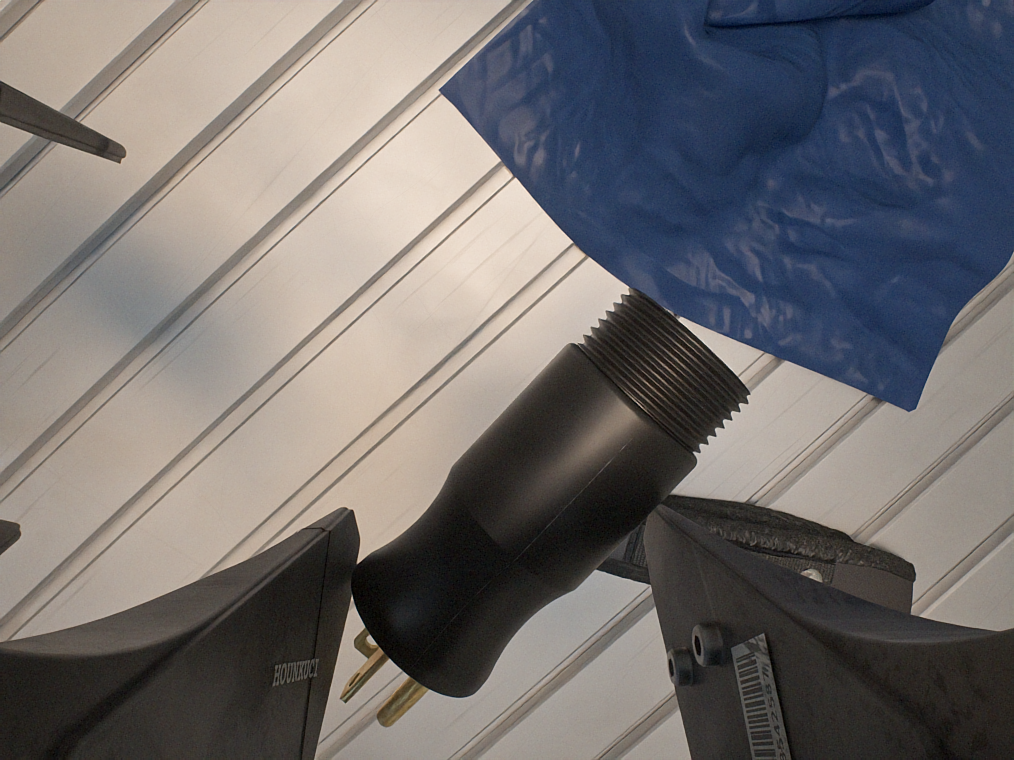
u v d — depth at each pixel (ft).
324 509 1.160
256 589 0.297
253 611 0.290
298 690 0.352
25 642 0.214
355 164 1.149
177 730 0.227
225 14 1.081
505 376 1.153
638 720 1.222
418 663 0.410
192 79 1.088
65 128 0.343
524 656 1.198
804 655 0.245
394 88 1.103
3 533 0.395
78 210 1.098
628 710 1.216
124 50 1.081
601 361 0.412
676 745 1.226
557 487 0.397
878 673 0.205
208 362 1.129
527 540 0.400
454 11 1.096
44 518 1.141
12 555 1.144
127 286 1.113
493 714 1.206
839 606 0.268
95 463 1.136
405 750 1.205
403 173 1.115
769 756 0.276
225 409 1.138
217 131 1.125
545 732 1.213
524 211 1.129
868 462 1.193
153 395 1.130
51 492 1.138
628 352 0.405
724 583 0.324
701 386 0.396
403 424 1.153
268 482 1.152
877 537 1.207
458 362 1.186
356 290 1.129
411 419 1.152
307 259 1.121
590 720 1.215
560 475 0.397
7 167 1.093
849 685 0.215
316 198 1.151
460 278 1.135
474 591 0.412
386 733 1.201
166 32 1.116
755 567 0.322
